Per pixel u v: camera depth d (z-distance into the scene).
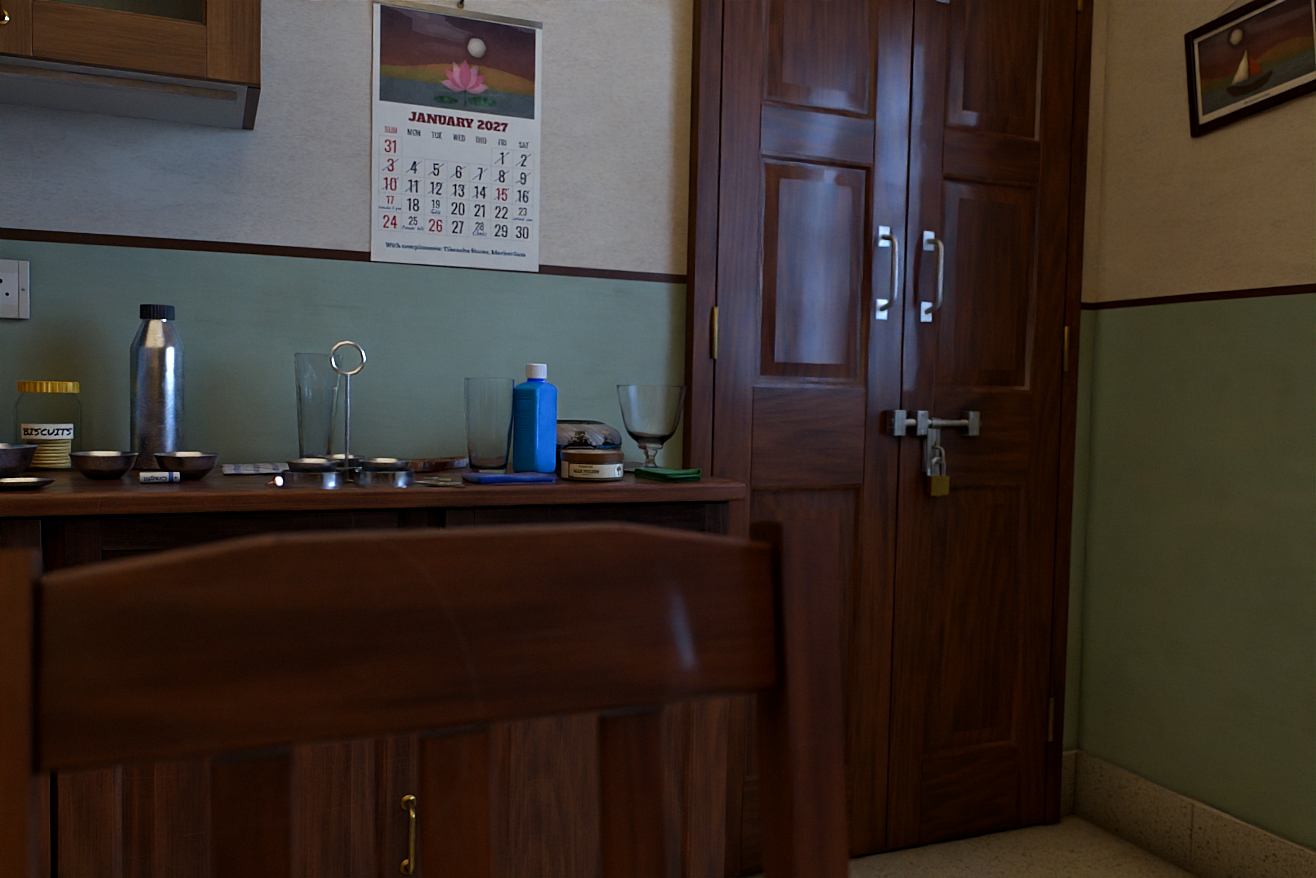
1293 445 2.027
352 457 1.564
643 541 0.511
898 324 2.223
